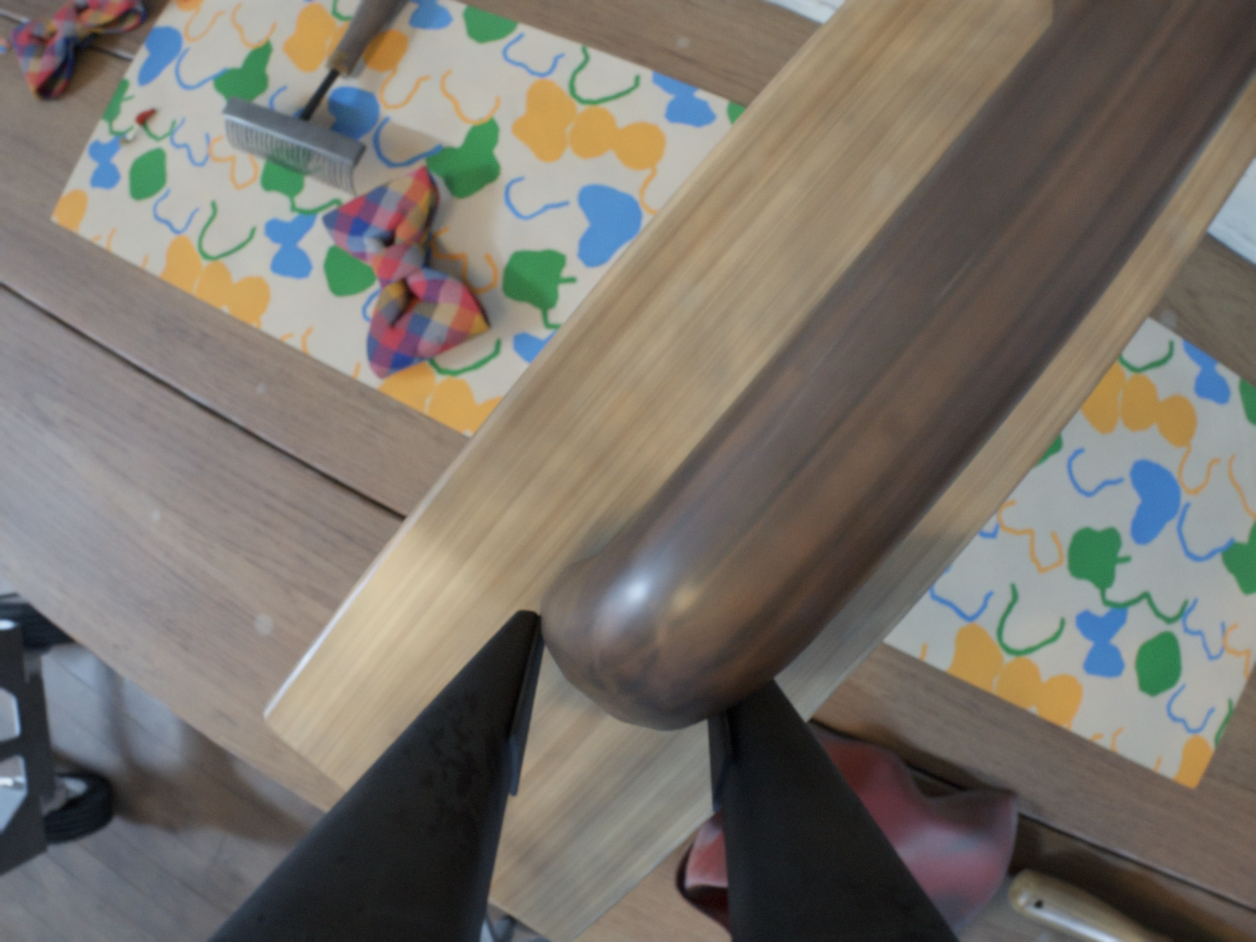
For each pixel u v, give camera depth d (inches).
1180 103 2.79
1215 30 2.73
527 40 18.41
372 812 3.13
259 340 18.69
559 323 18.03
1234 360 16.79
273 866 53.64
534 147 18.28
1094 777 16.75
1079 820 16.73
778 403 3.16
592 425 5.02
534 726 5.31
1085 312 3.13
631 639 3.33
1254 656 16.44
